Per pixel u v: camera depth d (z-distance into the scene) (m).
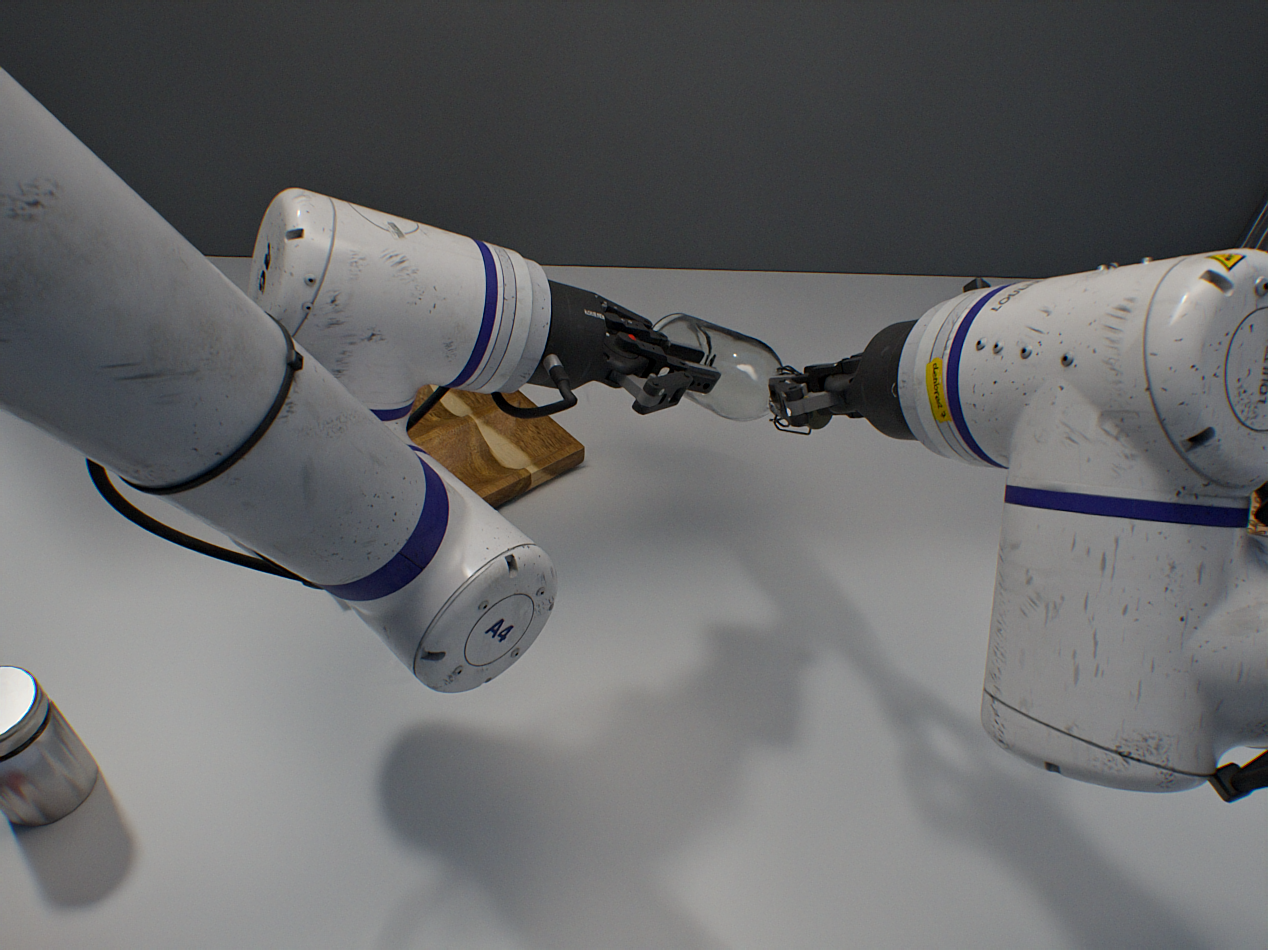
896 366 0.505
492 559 0.463
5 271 0.244
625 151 1.130
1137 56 1.069
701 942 0.589
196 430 0.314
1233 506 0.364
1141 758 0.365
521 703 0.717
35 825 0.623
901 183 1.172
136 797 0.643
